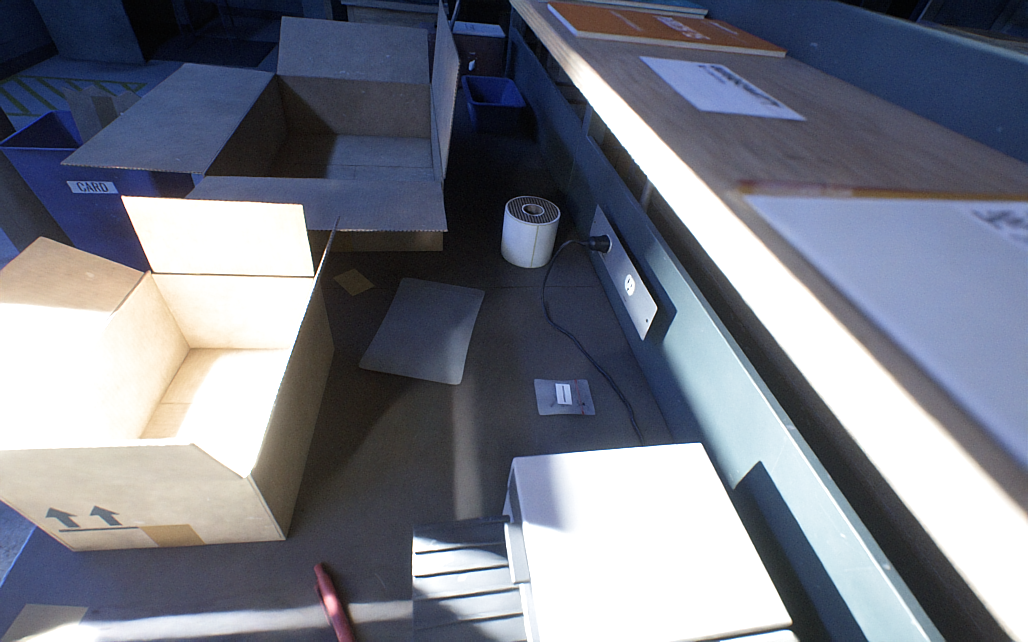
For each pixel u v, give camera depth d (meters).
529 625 0.391
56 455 0.332
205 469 0.385
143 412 0.598
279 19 5.828
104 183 1.741
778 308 0.160
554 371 0.761
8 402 0.435
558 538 0.399
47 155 1.637
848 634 0.405
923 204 0.209
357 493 0.573
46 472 0.363
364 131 1.357
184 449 0.339
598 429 0.685
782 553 0.479
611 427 0.690
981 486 0.102
